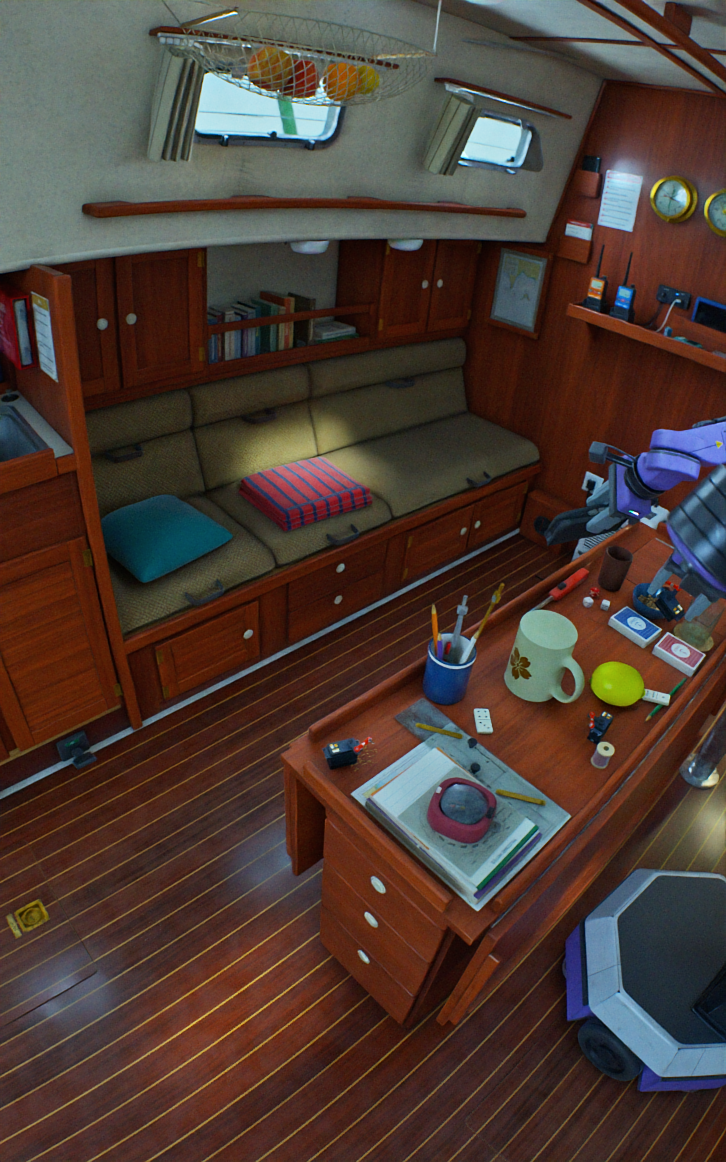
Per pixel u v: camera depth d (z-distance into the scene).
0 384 1.502
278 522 1.991
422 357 2.642
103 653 1.569
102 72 0.983
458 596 2.487
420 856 0.785
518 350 2.664
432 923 0.852
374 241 2.238
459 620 1.004
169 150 1.104
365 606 2.366
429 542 2.441
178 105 1.033
